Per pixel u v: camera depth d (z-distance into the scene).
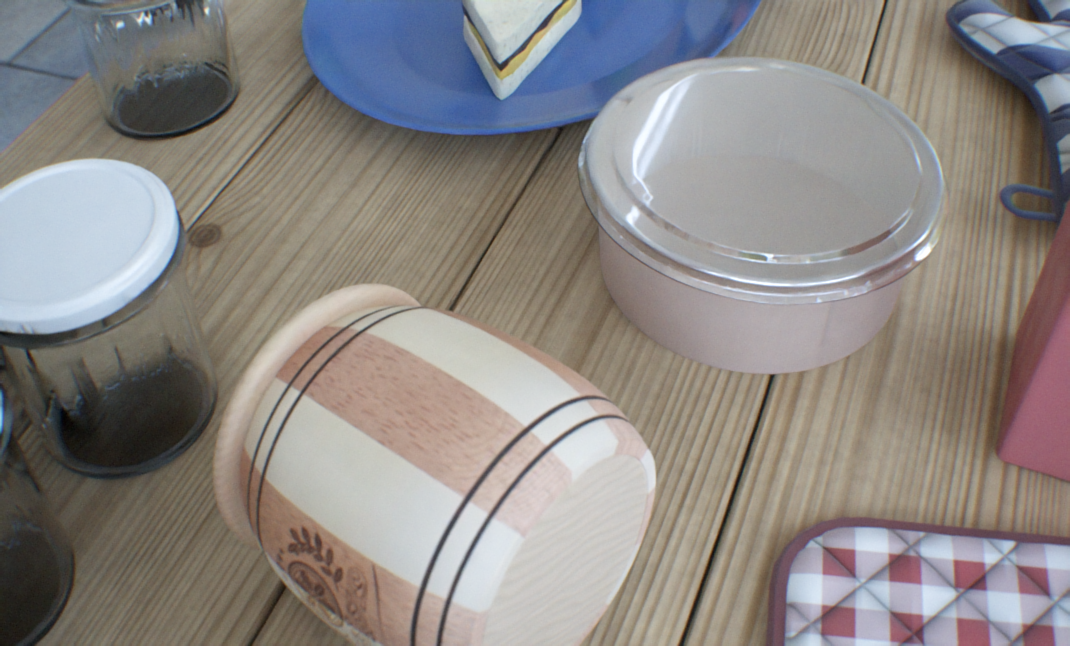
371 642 0.330
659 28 0.644
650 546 0.418
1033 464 0.430
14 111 1.899
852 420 0.456
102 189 0.412
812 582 0.394
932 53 0.635
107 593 0.406
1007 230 0.532
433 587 0.308
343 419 0.328
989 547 0.401
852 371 0.474
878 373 0.473
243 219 0.546
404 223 0.541
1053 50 0.591
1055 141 0.552
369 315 0.364
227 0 0.687
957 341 0.484
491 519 0.307
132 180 0.415
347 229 0.539
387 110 0.570
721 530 0.443
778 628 0.384
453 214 0.545
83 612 0.401
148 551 0.419
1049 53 0.589
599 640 0.393
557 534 0.325
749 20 0.658
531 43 0.604
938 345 0.483
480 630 0.312
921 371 0.473
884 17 0.663
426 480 0.312
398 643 0.321
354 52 0.622
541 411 0.325
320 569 0.328
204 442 0.454
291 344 0.356
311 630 0.397
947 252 0.522
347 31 0.636
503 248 0.528
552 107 0.585
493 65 0.592
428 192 0.556
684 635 0.409
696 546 0.418
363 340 0.347
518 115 0.580
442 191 0.556
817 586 0.393
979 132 0.585
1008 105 0.601
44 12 2.126
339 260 0.525
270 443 0.341
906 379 0.470
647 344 0.486
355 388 0.333
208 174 0.570
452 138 0.585
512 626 0.327
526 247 0.528
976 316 0.494
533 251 0.526
